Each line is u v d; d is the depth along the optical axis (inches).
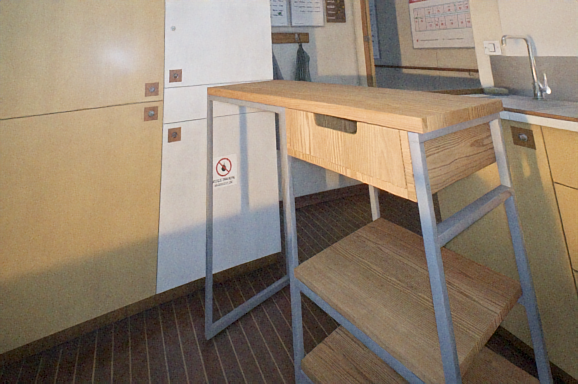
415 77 144.06
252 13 77.55
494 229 56.26
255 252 70.97
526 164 51.94
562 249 48.86
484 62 77.00
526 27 69.96
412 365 31.37
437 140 34.81
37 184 58.24
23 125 58.36
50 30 61.34
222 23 74.21
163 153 66.06
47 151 59.17
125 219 62.46
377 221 53.31
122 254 61.78
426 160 32.96
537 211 51.08
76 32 62.80
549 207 49.83
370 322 35.14
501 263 55.66
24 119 58.50
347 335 44.82
